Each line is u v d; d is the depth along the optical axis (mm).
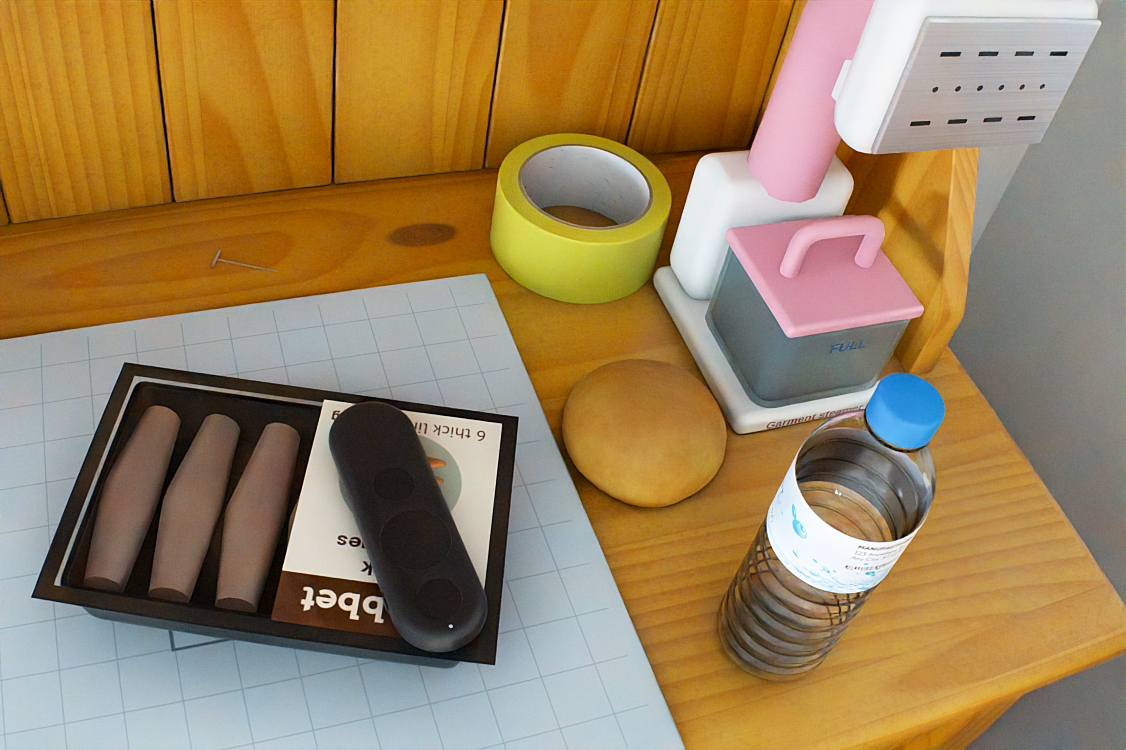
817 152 552
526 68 658
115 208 629
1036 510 586
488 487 481
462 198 687
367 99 636
